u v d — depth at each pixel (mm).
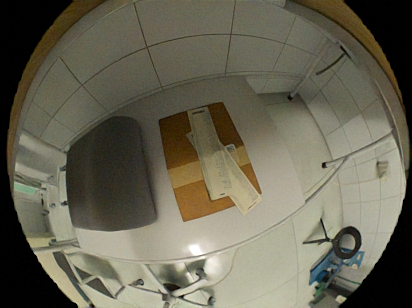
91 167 179
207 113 335
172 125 322
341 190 465
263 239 427
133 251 209
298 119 642
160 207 258
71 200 162
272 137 322
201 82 385
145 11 122
